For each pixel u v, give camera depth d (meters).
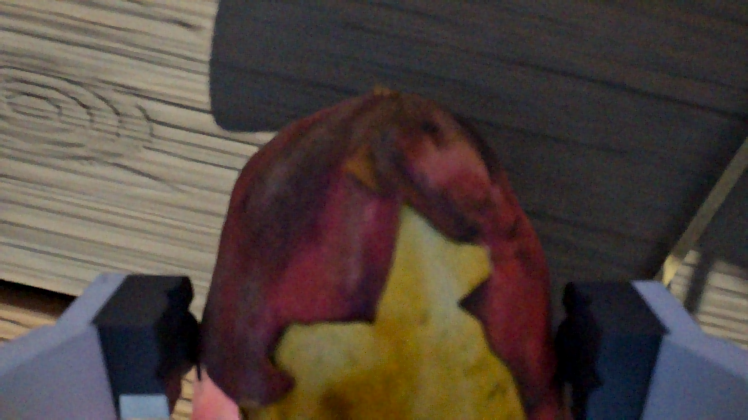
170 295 0.092
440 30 0.126
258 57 0.128
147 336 0.083
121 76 0.130
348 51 0.127
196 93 0.130
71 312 0.085
